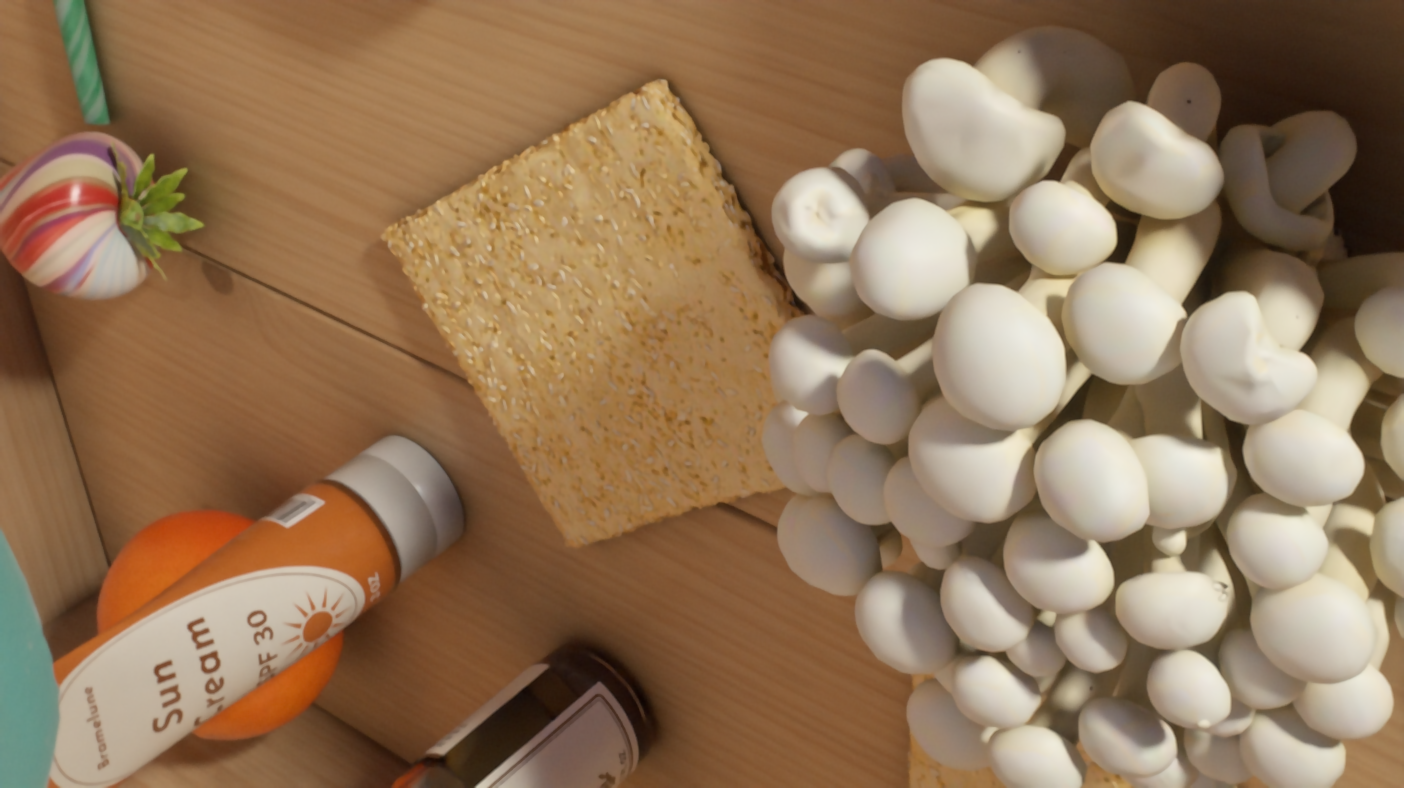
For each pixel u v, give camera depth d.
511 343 0.474
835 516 0.322
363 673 0.620
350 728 0.647
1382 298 0.264
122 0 0.519
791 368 0.309
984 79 0.281
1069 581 0.280
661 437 0.454
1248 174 0.294
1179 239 0.273
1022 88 0.292
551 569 0.522
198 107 0.521
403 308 0.506
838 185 0.311
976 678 0.309
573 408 0.471
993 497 0.277
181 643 0.483
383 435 0.543
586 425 0.471
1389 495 0.330
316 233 0.515
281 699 0.570
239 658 0.494
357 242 0.505
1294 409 0.257
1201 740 0.315
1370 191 0.316
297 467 0.582
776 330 0.412
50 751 0.071
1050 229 0.269
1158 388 0.277
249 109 0.506
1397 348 0.265
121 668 0.475
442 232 0.469
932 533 0.293
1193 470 0.264
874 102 0.373
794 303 0.411
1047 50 0.299
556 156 0.429
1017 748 0.316
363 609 0.519
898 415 0.291
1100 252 0.271
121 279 0.535
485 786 0.491
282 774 0.633
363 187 0.491
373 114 0.474
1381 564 0.275
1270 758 0.302
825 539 0.322
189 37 0.507
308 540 0.506
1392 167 0.312
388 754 0.638
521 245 0.452
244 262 0.544
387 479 0.523
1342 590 0.270
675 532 0.479
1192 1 0.320
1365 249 0.322
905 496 0.293
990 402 0.262
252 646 0.495
